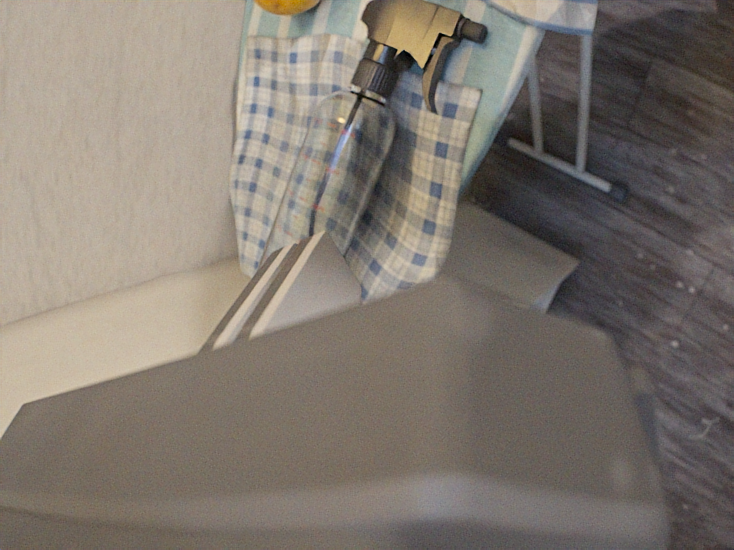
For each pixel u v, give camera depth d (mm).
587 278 1134
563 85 1045
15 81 343
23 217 420
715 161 866
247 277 691
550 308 1218
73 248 493
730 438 955
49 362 431
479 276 901
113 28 401
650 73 907
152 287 604
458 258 948
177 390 50
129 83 452
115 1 385
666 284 1006
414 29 297
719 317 935
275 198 475
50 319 485
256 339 52
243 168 494
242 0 505
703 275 943
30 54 342
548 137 1107
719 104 826
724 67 793
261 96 452
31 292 466
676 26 833
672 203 955
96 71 412
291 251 115
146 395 53
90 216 494
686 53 839
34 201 424
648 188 984
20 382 392
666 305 1017
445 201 353
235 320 88
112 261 551
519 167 1177
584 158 988
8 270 428
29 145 390
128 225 547
